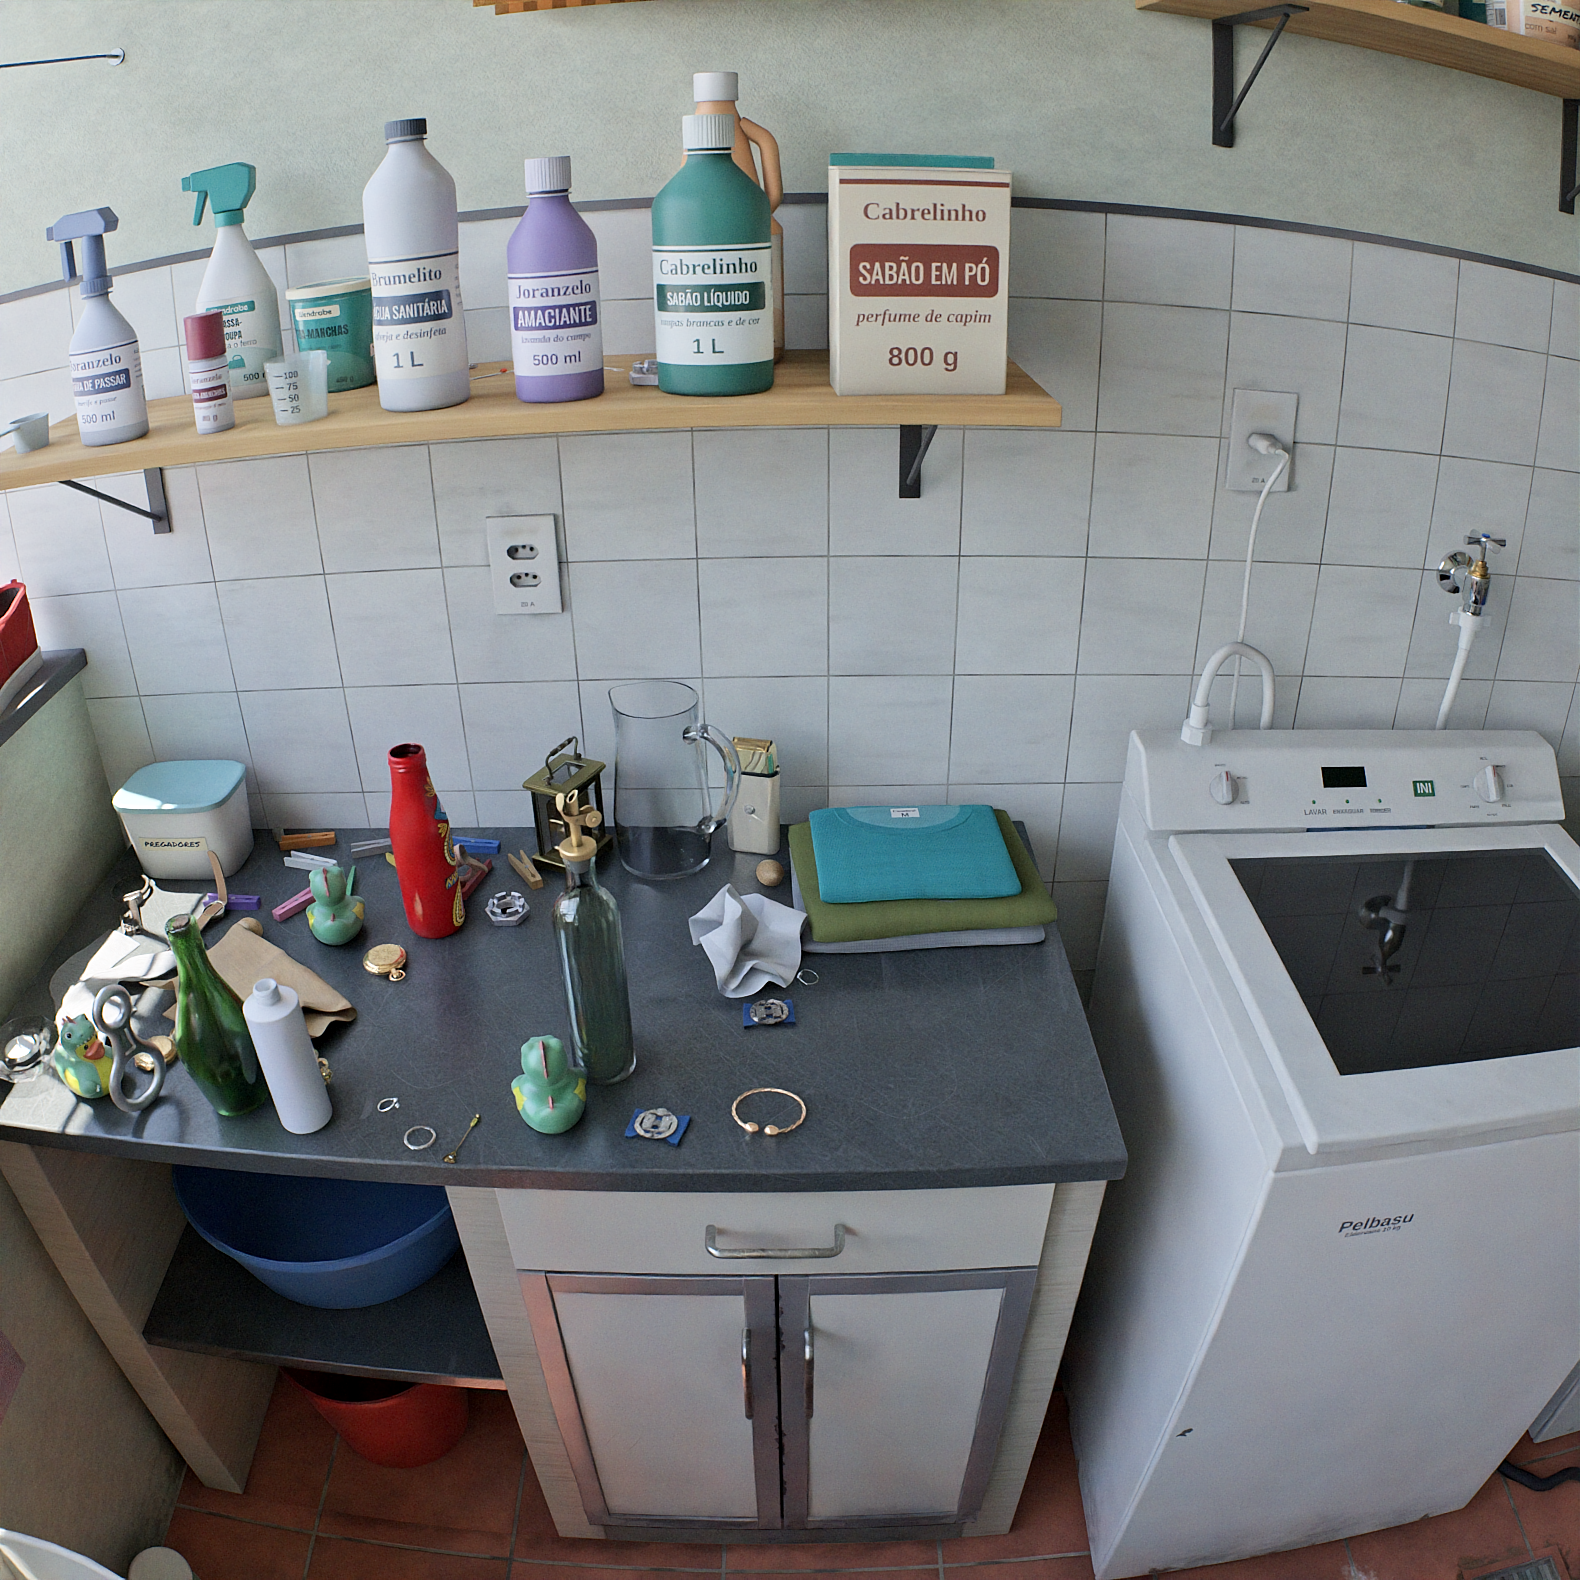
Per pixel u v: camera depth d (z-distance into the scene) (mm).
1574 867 1236
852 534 1373
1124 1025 1438
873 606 1416
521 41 1099
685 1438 1310
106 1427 1326
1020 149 1157
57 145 1113
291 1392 1685
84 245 967
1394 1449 1231
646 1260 1132
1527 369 1240
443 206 965
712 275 982
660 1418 1288
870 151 1163
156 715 1487
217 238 1121
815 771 1523
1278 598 1401
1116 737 1496
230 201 1098
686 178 956
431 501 1353
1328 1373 1120
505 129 1148
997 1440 1308
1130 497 1346
